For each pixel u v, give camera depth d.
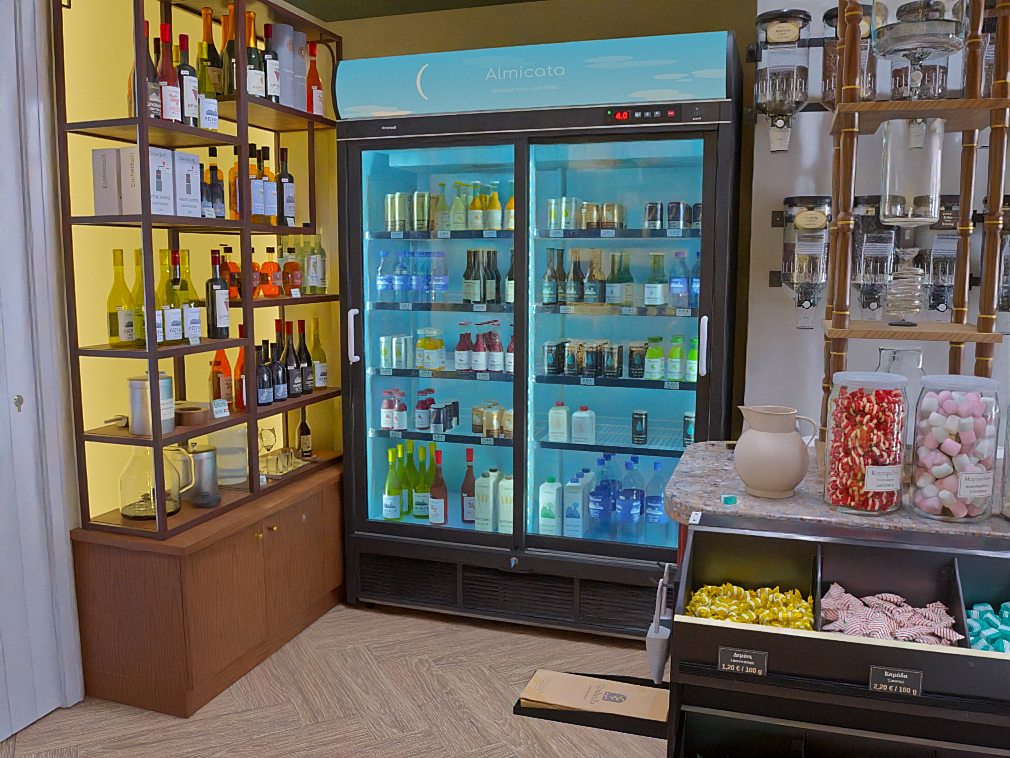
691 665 1.329
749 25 3.379
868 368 2.905
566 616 3.252
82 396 2.618
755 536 1.455
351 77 3.091
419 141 3.072
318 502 3.241
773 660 1.292
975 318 2.779
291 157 3.742
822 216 2.681
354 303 3.242
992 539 1.400
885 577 1.396
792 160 2.897
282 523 3.005
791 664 1.284
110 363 2.726
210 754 2.394
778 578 1.452
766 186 2.934
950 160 2.742
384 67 3.054
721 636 1.313
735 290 3.361
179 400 3.029
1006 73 1.578
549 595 3.145
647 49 2.758
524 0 3.620
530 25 3.656
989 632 1.244
